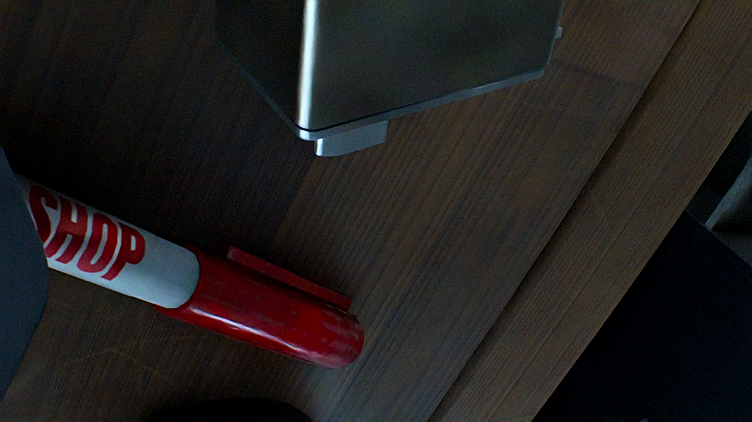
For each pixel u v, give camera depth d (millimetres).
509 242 221
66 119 129
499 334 250
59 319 153
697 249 1680
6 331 71
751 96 249
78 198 140
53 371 160
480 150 191
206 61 138
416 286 210
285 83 117
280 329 168
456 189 195
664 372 1712
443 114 177
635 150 229
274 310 165
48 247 127
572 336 279
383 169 177
